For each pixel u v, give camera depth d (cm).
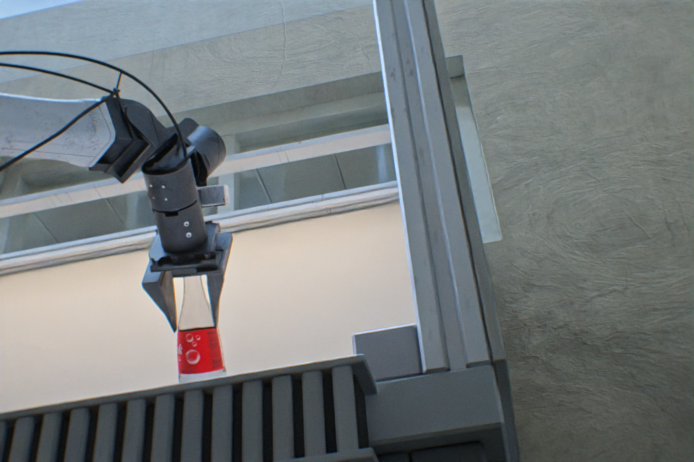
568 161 179.1
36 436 36.1
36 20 250.4
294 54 217.4
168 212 100.9
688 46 191.0
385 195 171.0
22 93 231.4
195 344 104.4
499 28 207.3
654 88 185.9
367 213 172.5
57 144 91.3
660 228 164.9
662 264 160.2
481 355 36.9
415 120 46.8
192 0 240.1
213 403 35.0
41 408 36.4
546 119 187.1
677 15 197.4
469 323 38.0
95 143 93.7
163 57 227.8
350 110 210.7
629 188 171.9
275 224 176.0
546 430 146.1
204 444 34.2
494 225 181.4
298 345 157.7
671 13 198.1
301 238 172.4
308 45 218.3
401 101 47.0
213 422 34.4
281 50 219.4
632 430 143.0
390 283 161.4
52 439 35.5
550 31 203.0
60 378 164.7
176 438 34.7
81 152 94.2
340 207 173.5
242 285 168.6
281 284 166.7
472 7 213.8
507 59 200.5
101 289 175.7
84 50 236.9
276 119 214.2
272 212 174.1
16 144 88.3
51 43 242.1
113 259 179.8
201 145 103.5
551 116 187.3
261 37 224.2
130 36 236.3
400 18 52.1
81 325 171.3
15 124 87.3
